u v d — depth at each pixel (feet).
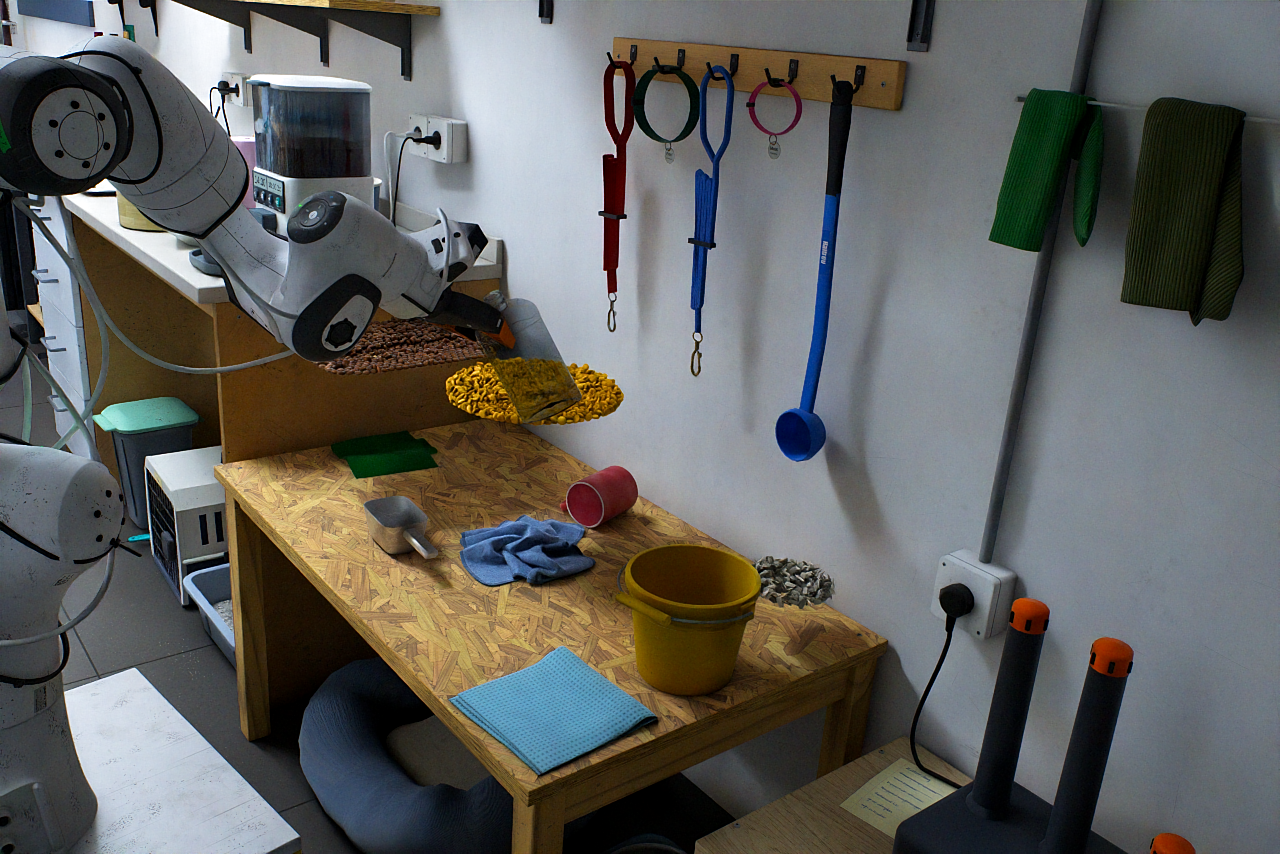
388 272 3.944
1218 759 3.902
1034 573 4.386
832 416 5.123
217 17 9.988
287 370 6.571
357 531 5.708
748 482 5.665
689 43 5.402
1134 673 4.108
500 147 7.060
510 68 6.822
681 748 4.449
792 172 5.081
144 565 8.941
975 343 4.436
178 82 3.142
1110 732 3.633
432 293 4.124
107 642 7.846
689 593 4.818
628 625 5.001
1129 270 3.656
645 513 6.177
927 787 4.663
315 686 7.396
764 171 5.223
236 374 6.385
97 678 7.427
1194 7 3.567
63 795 3.301
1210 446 3.750
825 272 4.820
